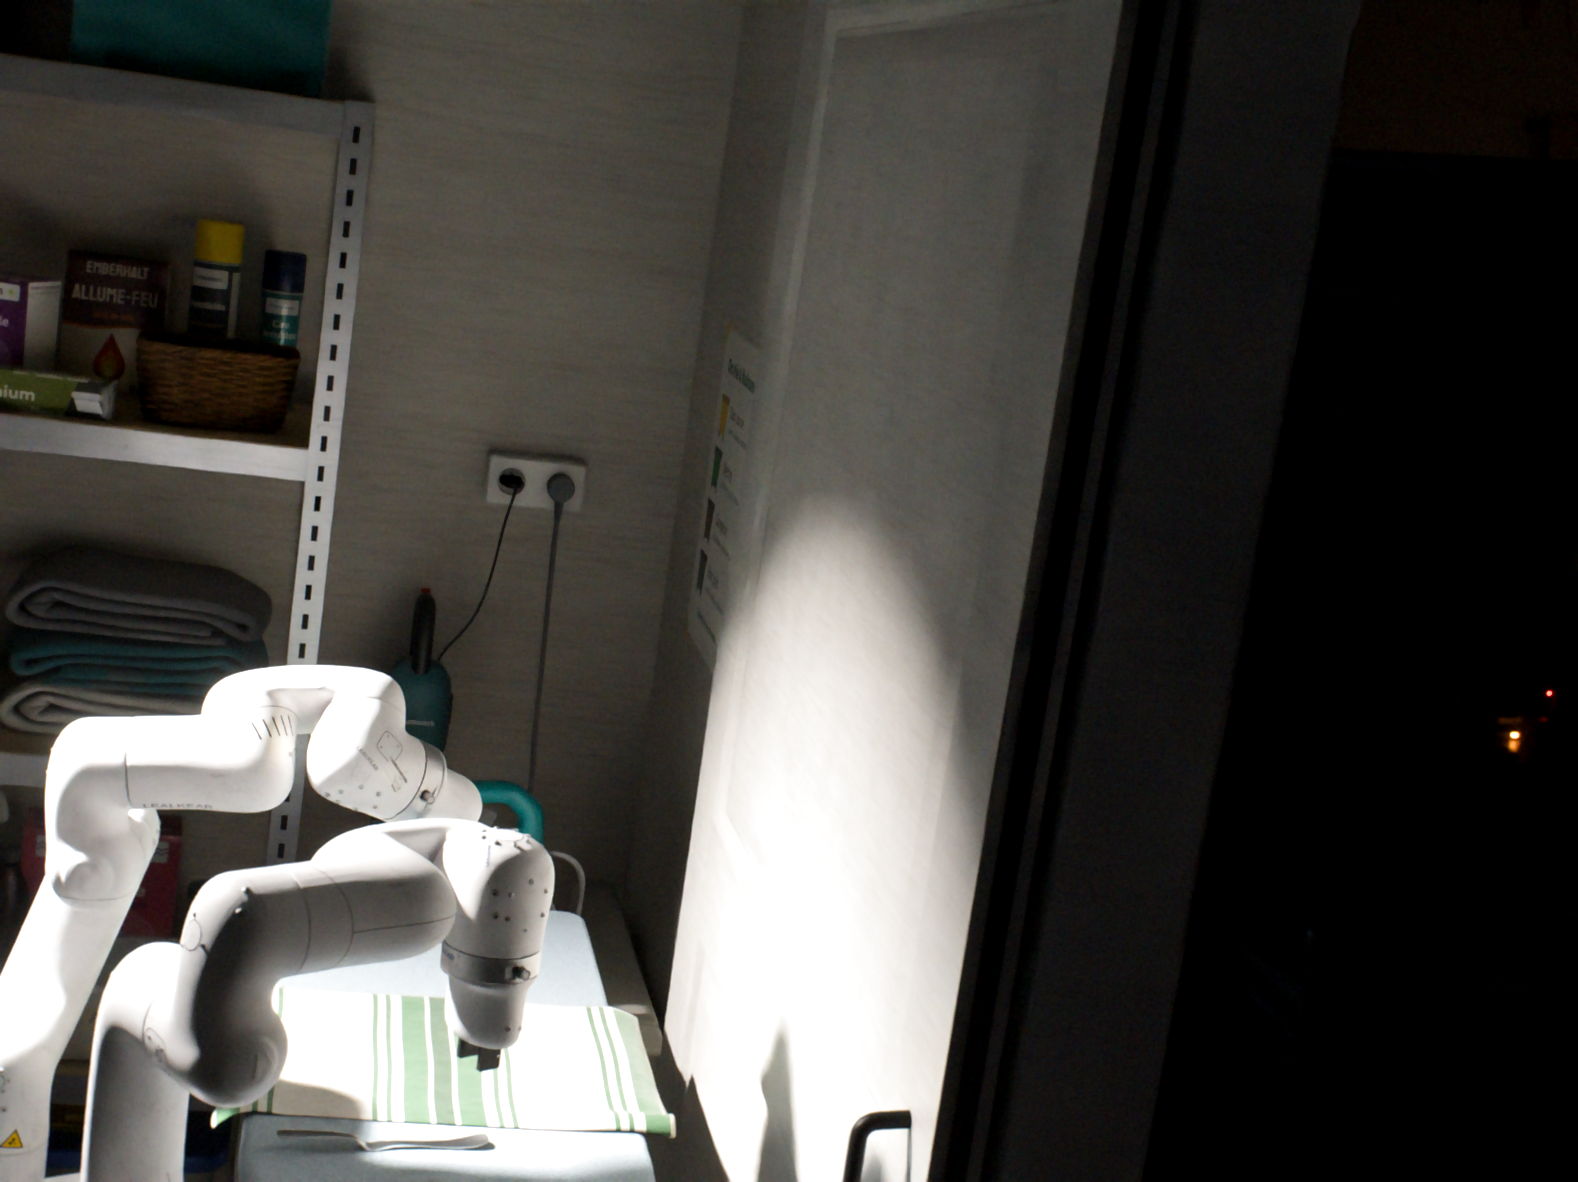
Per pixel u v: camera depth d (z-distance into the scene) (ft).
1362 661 17.173
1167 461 4.803
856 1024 5.851
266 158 9.996
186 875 10.616
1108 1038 5.069
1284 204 4.730
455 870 5.503
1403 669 16.025
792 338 7.659
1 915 9.639
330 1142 6.557
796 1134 6.320
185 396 9.019
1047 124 5.084
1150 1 4.584
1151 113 4.648
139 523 10.230
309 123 8.715
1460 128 27.663
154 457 8.873
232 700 6.205
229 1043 4.982
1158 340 4.741
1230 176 4.695
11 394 8.844
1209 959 18.158
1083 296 4.704
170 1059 5.041
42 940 6.589
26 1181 6.324
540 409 10.461
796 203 7.683
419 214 10.171
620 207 10.333
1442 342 15.709
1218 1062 15.963
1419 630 15.366
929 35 6.220
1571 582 17.281
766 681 7.411
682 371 10.548
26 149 9.801
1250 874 17.912
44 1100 6.311
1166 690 4.915
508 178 10.211
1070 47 4.890
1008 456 5.025
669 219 10.386
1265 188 4.714
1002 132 5.374
